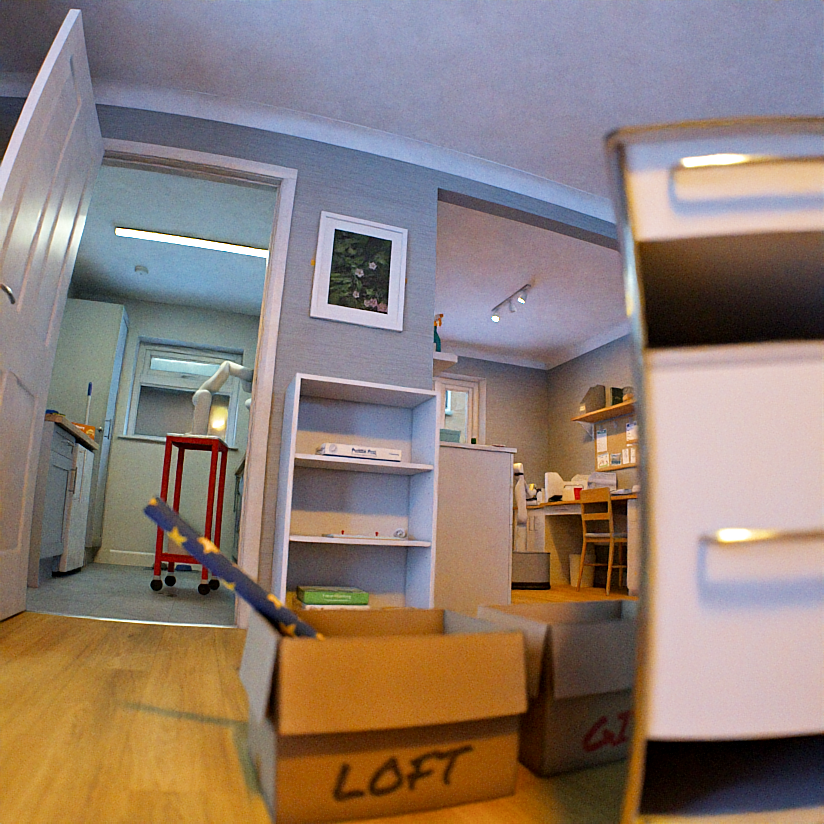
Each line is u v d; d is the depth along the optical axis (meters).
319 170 2.735
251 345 5.389
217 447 3.337
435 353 2.947
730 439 0.521
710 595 0.498
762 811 0.450
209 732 1.016
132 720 1.014
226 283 4.729
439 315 3.037
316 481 2.413
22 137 1.406
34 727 0.860
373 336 2.670
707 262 0.642
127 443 4.828
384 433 2.560
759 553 0.488
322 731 0.698
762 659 0.464
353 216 2.752
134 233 3.796
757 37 1.868
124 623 2.036
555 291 4.642
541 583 4.553
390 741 0.749
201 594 3.155
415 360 2.723
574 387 5.984
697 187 0.583
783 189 0.542
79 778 0.705
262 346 2.466
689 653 0.494
